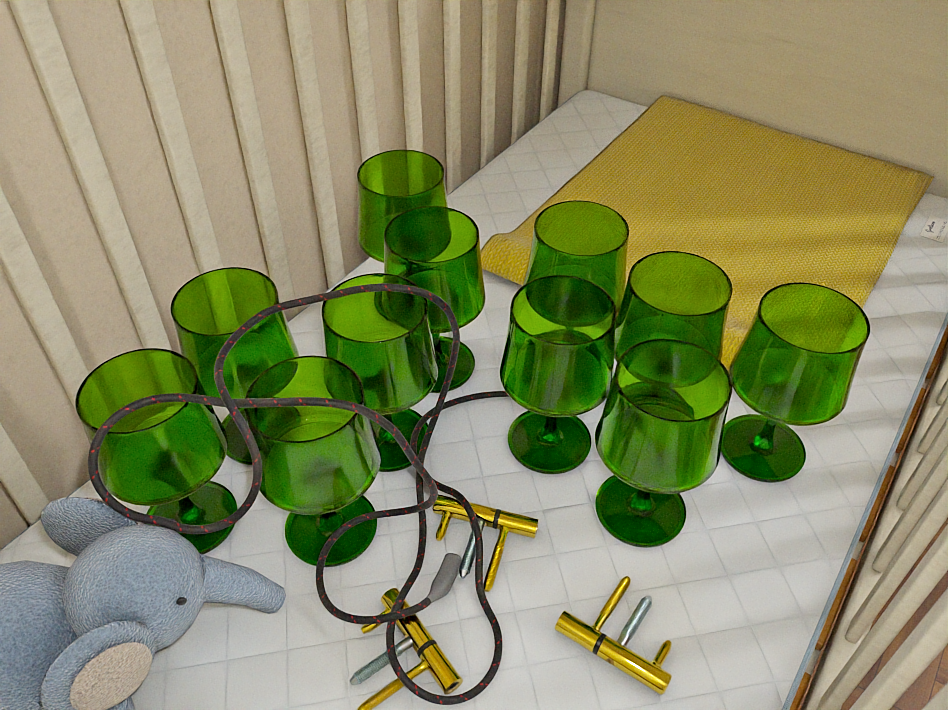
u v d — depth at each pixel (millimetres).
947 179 1038
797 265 908
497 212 990
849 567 743
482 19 992
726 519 679
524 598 628
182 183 699
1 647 485
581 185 1024
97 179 629
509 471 714
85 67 647
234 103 718
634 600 627
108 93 673
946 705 301
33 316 631
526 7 1050
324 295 626
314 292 1020
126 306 779
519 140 1118
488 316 857
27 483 692
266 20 780
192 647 600
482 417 758
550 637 605
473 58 1104
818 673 665
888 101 1024
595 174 1042
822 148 1081
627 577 633
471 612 619
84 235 709
